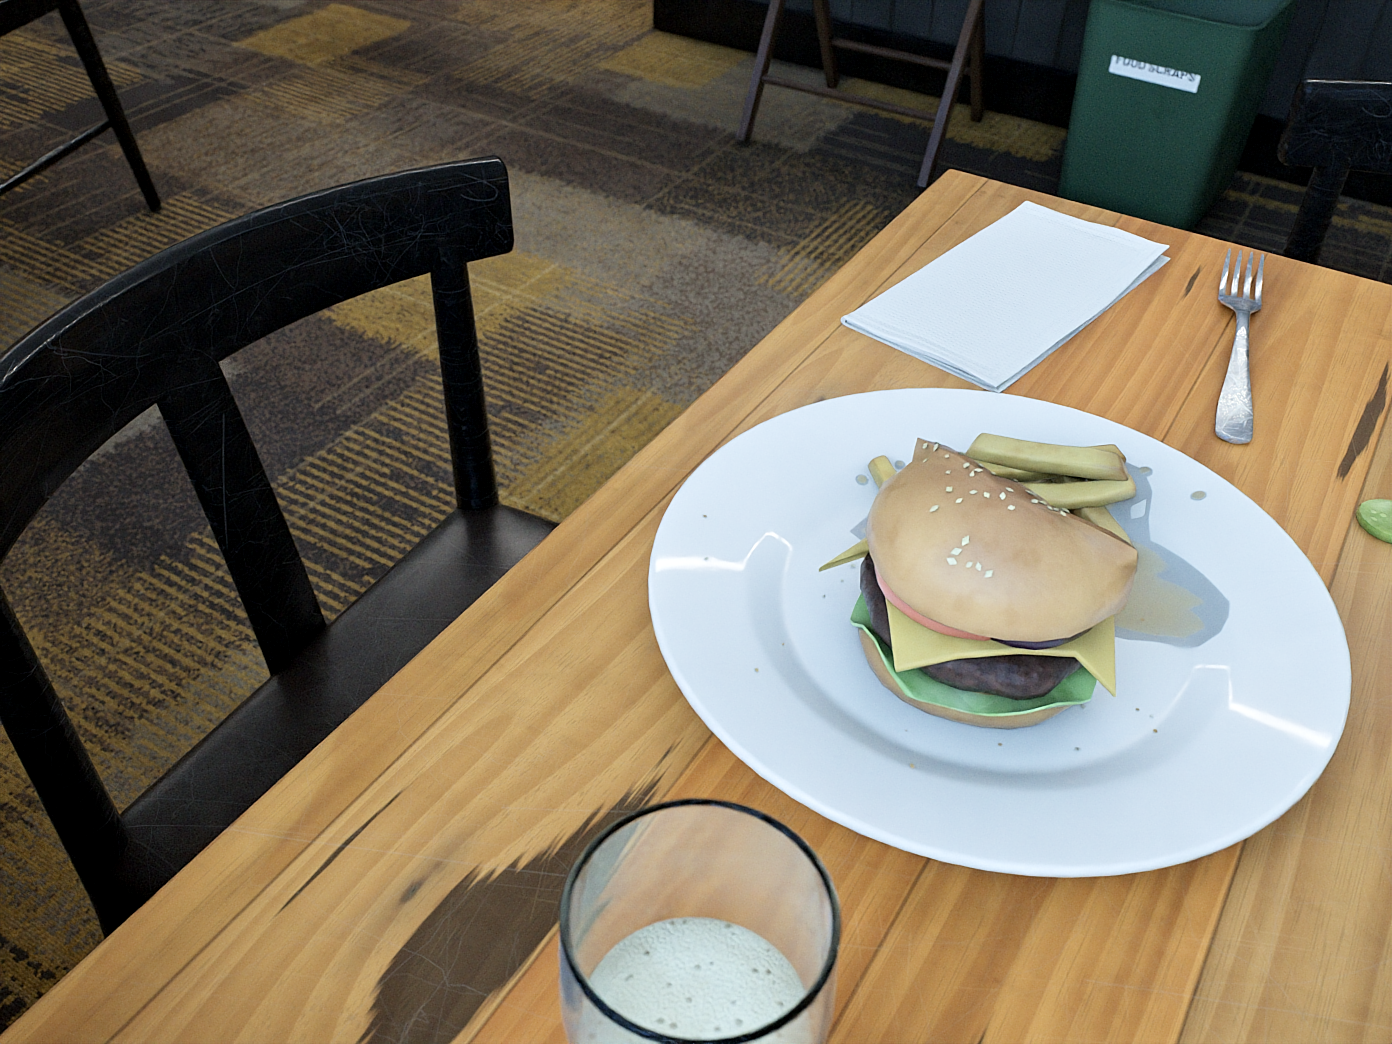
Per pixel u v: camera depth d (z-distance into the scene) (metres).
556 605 0.541
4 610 0.641
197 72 2.916
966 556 0.444
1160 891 0.439
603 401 1.944
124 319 0.731
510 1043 0.392
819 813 0.461
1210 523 0.560
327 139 2.652
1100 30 2.274
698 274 2.253
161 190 2.455
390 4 3.302
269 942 0.416
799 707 0.477
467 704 0.497
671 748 0.482
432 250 0.877
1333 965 0.419
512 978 0.408
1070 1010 0.404
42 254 2.252
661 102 2.846
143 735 1.423
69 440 0.704
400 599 0.937
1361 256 2.363
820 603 0.535
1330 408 0.669
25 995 1.182
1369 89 1.015
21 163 2.531
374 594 0.944
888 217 2.440
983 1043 0.395
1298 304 0.751
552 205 2.445
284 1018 0.396
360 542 1.681
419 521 1.717
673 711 0.497
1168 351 0.708
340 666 0.884
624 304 2.167
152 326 0.750
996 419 0.615
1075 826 0.433
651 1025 0.319
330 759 0.475
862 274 0.767
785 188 2.526
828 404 0.614
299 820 0.453
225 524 0.827
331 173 2.529
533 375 1.994
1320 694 0.478
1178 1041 0.397
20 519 0.664
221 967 0.409
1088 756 0.475
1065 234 0.803
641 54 3.070
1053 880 0.441
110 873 0.763
